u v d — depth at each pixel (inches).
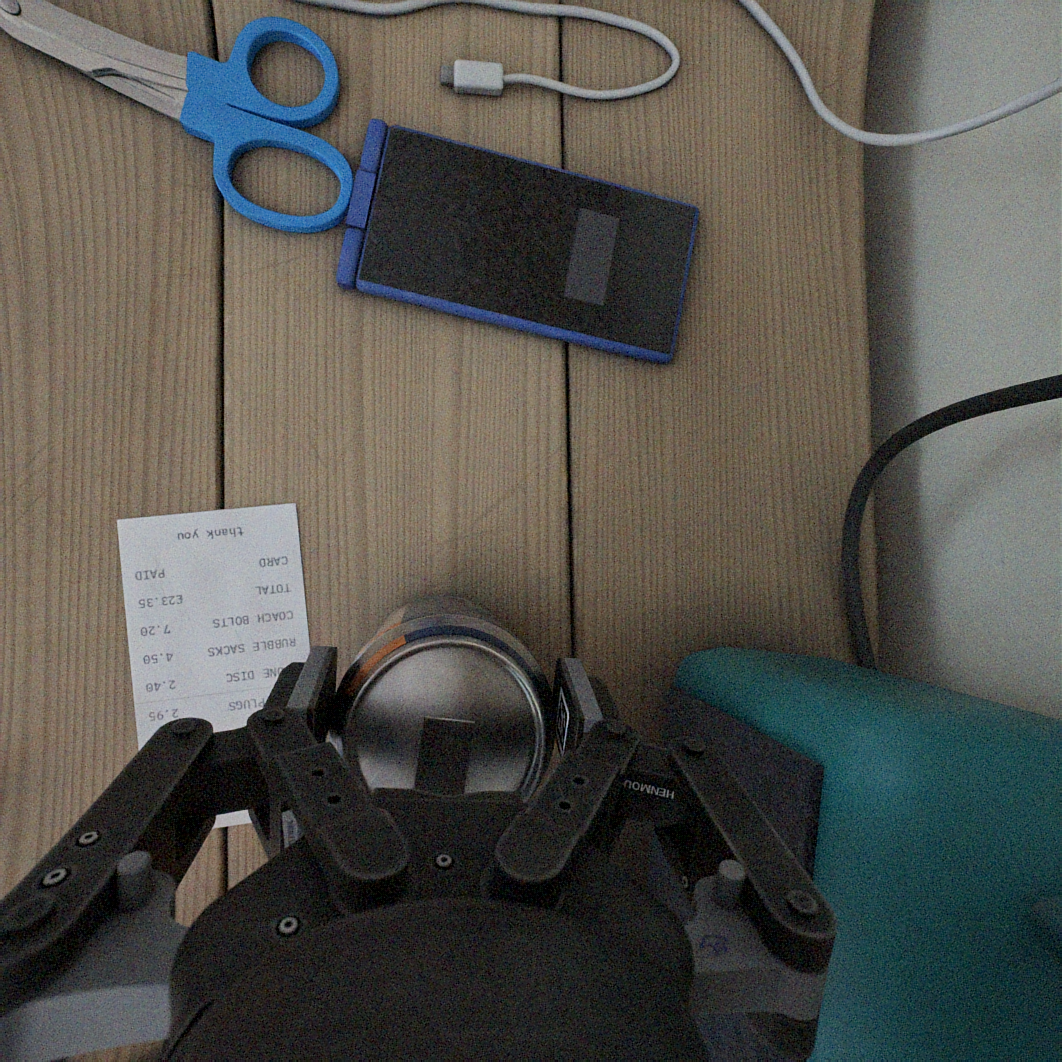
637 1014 3.05
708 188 12.64
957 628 12.56
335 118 11.78
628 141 12.46
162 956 4.30
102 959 4.28
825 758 6.93
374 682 7.30
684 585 12.35
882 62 14.71
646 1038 2.97
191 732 5.94
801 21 12.97
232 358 11.43
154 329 11.28
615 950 3.34
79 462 11.07
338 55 11.82
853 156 13.05
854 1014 6.38
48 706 10.90
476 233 11.65
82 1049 4.22
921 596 13.48
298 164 11.67
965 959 6.23
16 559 10.90
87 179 11.22
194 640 11.20
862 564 12.82
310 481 11.54
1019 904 6.31
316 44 11.52
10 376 10.98
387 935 3.10
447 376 11.90
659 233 12.08
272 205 11.59
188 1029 3.77
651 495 12.32
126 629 11.08
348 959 3.01
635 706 12.16
